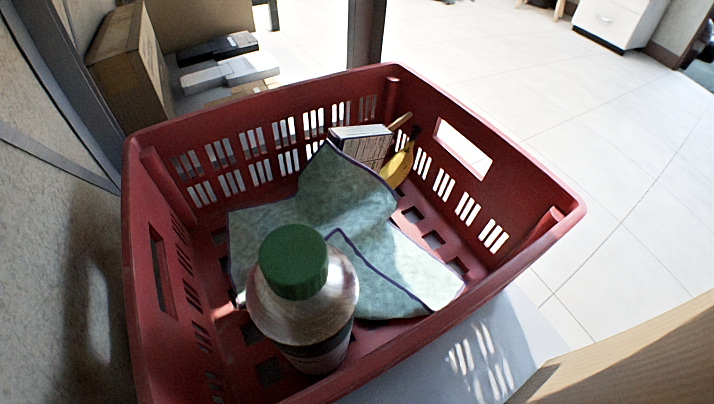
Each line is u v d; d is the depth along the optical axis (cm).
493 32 132.9
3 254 13.4
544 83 97.6
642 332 15.9
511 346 29.6
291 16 137.4
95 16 45.3
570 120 81.6
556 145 72.5
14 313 12.7
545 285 46.5
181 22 76.1
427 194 41.8
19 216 16.0
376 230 37.4
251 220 38.7
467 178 33.1
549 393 20.1
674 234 53.1
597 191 61.6
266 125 33.7
